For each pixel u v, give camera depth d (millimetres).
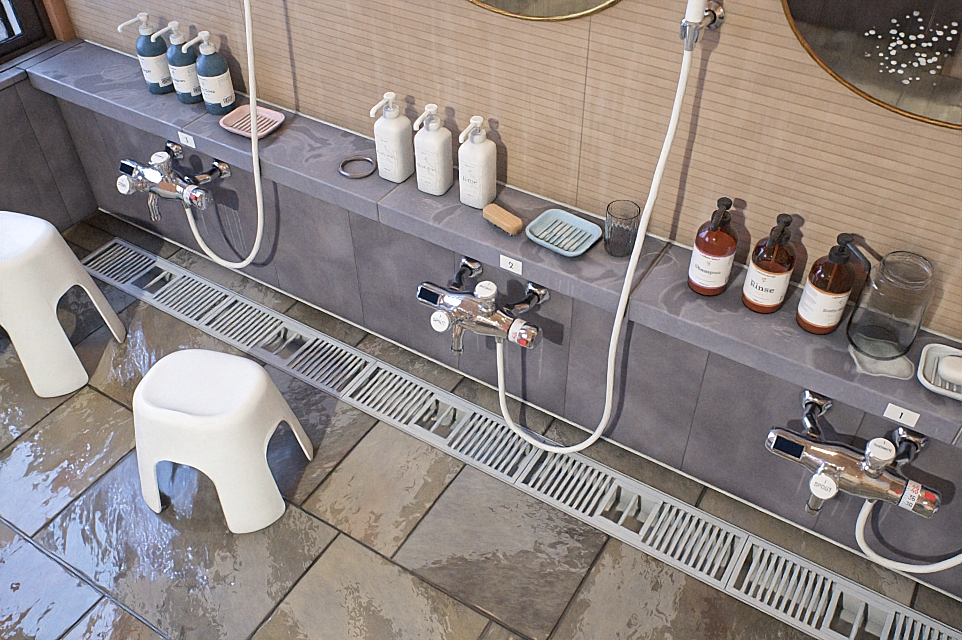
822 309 1512
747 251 1675
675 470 1948
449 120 1890
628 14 1511
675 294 1642
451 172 1883
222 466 1738
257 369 1802
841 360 1511
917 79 1308
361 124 2050
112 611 1715
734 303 1622
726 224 1540
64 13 2417
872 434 1585
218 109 2133
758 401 1689
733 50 1447
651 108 1599
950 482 1555
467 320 1765
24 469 1973
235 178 2203
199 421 1689
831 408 1593
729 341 1564
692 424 1831
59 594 1744
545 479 2040
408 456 1989
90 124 2431
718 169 1600
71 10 2411
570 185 1815
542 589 1743
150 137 2303
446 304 1794
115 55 2389
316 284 2296
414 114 1936
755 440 1758
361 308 2249
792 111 1456
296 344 2376
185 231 2504
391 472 1957
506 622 1690
